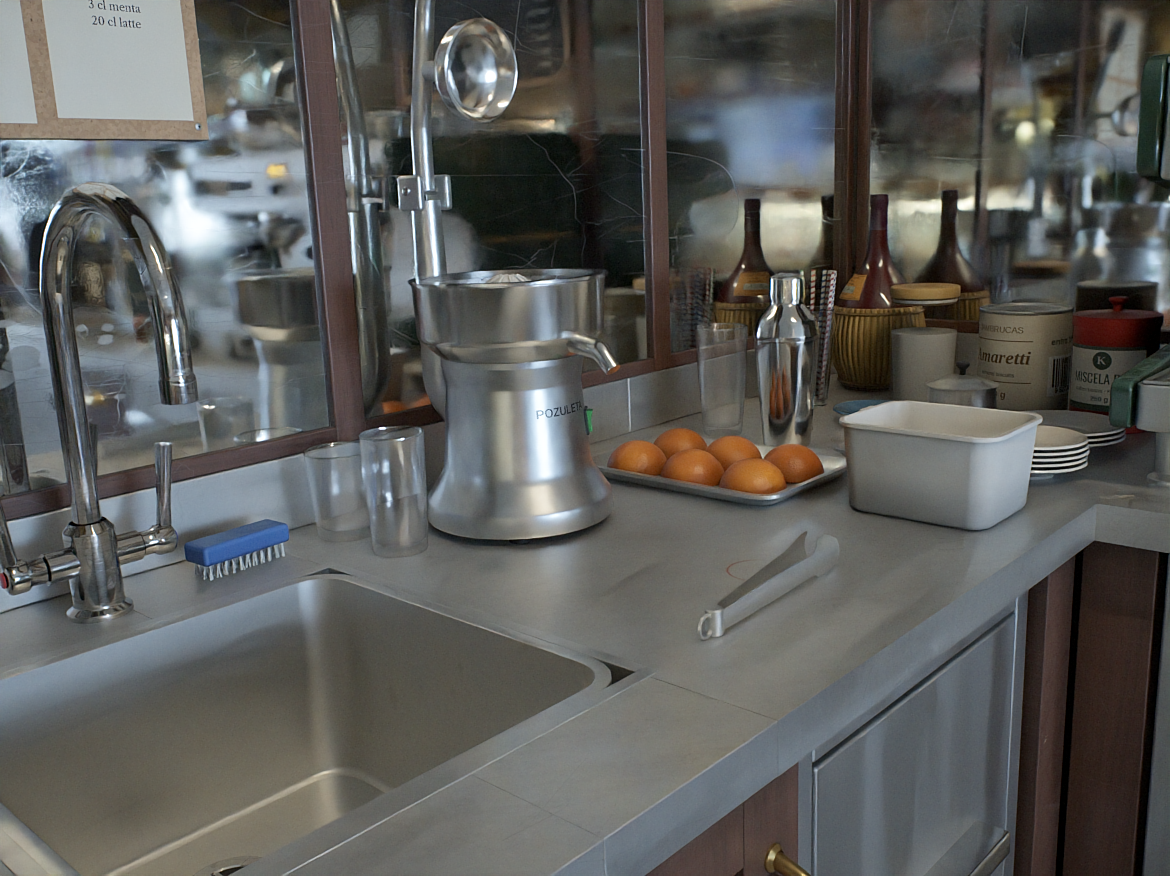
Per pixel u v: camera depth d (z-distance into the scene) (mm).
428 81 1132
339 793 995
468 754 670
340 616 1004
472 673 887
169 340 749
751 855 745
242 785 968
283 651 987
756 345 1408
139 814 899
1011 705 1132
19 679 819
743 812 731
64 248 849
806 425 1414
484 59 1101
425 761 952
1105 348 1404
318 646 1009
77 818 861
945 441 1047
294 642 995
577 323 1050
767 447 1357
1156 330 1397
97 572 915
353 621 995
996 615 1067
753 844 745
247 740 968
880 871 937
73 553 909
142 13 972
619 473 1270
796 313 1378
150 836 908
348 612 997
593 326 1073
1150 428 1143
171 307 747
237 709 958
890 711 915
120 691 878
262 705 976
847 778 869
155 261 746
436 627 910
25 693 823
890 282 1749
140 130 983
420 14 1109
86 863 870
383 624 963
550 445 1079
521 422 1067
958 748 1034
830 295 1634
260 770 981
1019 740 1160
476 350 1037
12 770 821
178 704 916
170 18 991
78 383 894
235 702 956
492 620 881
